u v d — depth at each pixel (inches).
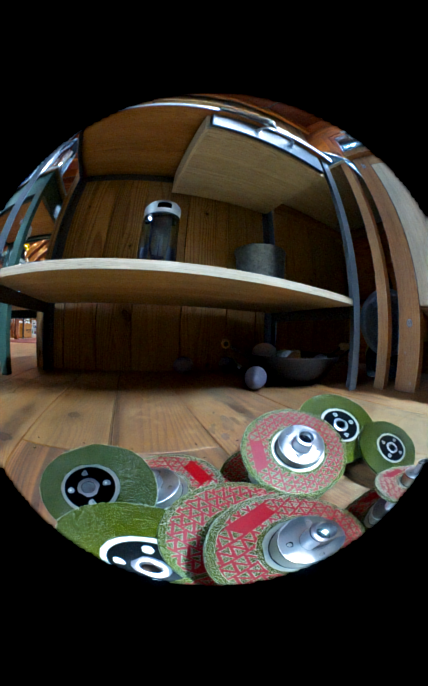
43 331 23.20
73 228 25.46
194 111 12.75
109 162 21.85
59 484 4.09
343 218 19.78
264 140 15.65
